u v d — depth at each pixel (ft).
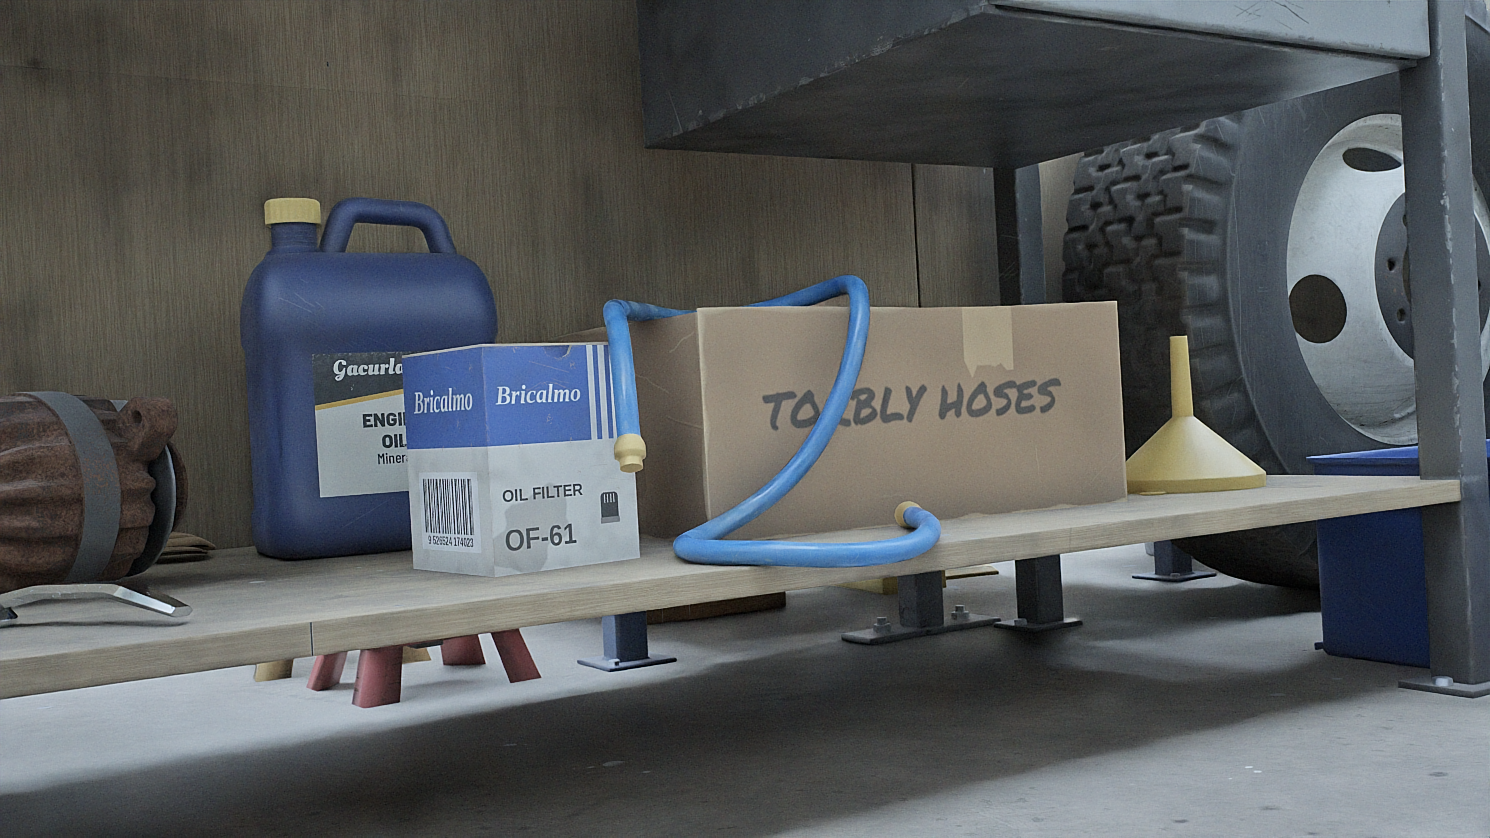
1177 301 5.299
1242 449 5.353
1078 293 5.727
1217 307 5.290
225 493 4.206
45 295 3.971
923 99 4.171
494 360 2.929
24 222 3.948
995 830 3.023
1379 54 4.052
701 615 6.409
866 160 5.149
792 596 6.987
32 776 4.056
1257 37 3.733
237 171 4.247
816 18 3.820
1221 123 5.323
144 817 3.533
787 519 3.448
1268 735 3.713
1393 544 4.515
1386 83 5.820
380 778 3.783
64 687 2.187
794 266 5.285
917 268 5.601
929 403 3.659
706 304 5.082
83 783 3.932
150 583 3.202
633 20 4.956
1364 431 5.884
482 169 4.651
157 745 4.370
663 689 4.788
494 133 4.676
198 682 5.474
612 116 4.904
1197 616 5.697
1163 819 3.038
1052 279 5.965
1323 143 5.704
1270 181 5.411
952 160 5.254
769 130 4.499
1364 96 5.767
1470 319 4.127
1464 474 4.094
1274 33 3.725
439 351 3.052
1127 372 5.570
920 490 3.641
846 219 5.415
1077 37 3.553
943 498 3.674
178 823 3.458
